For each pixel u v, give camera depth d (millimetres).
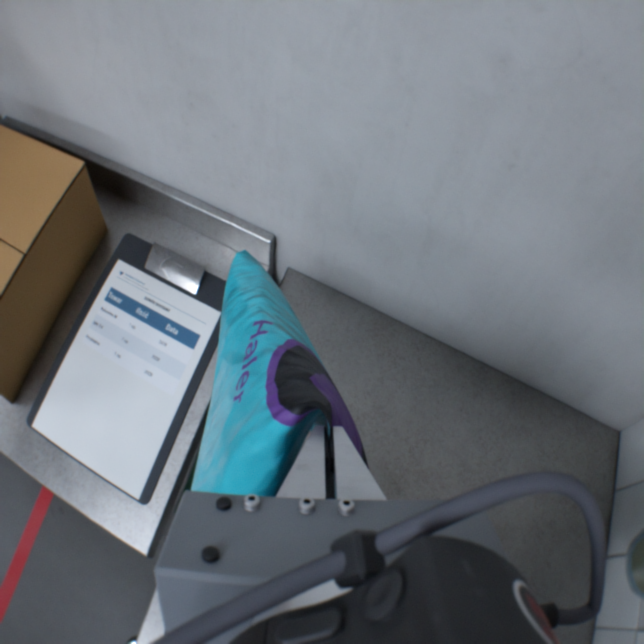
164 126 626
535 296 601
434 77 428
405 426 703
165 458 625
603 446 741
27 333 606
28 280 574
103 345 670
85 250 701
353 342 743
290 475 224
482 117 440
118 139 686
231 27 464
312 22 429
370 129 508
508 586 98
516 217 518
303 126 540
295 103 517
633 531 620
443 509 121
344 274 736
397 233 619
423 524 119
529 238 532
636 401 675
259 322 386
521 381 766
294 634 101
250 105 543
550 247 528
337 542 119
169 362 679
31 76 633
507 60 384
